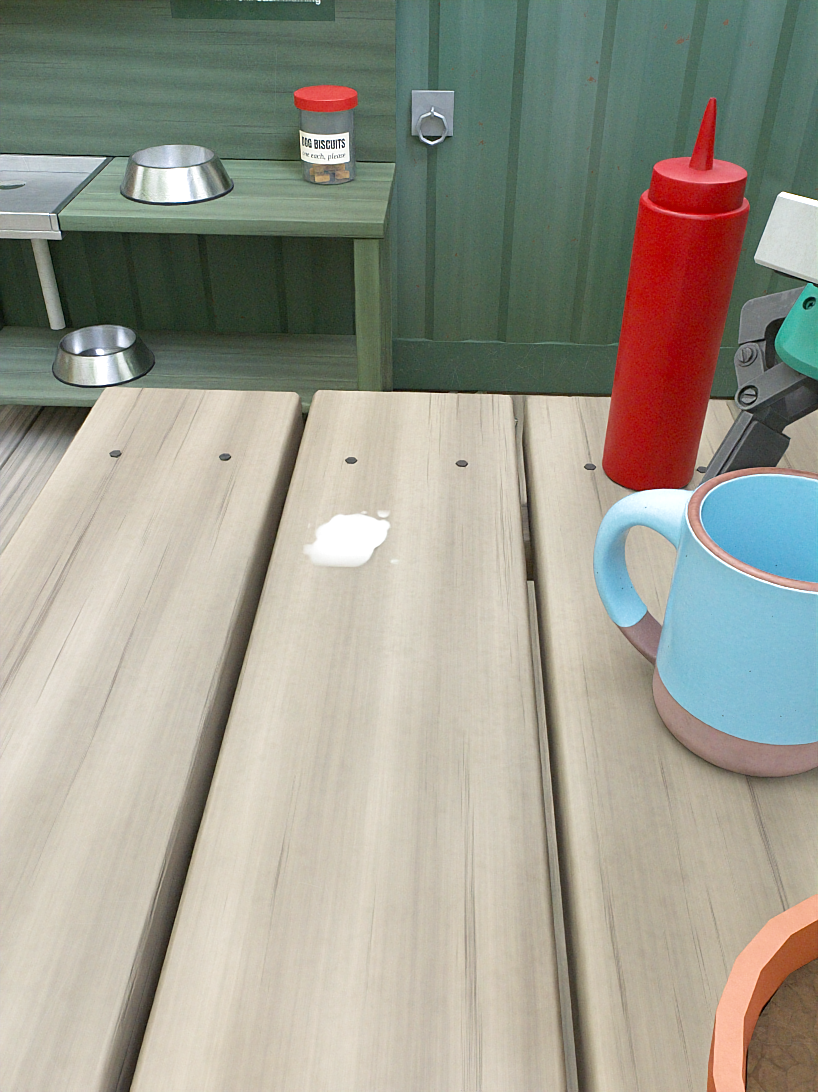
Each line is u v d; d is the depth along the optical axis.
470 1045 0.328
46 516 0.570
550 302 2.175
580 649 0.482
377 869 0.382
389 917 0.366
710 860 0.386
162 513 0.573
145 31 1.878
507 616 0.501
